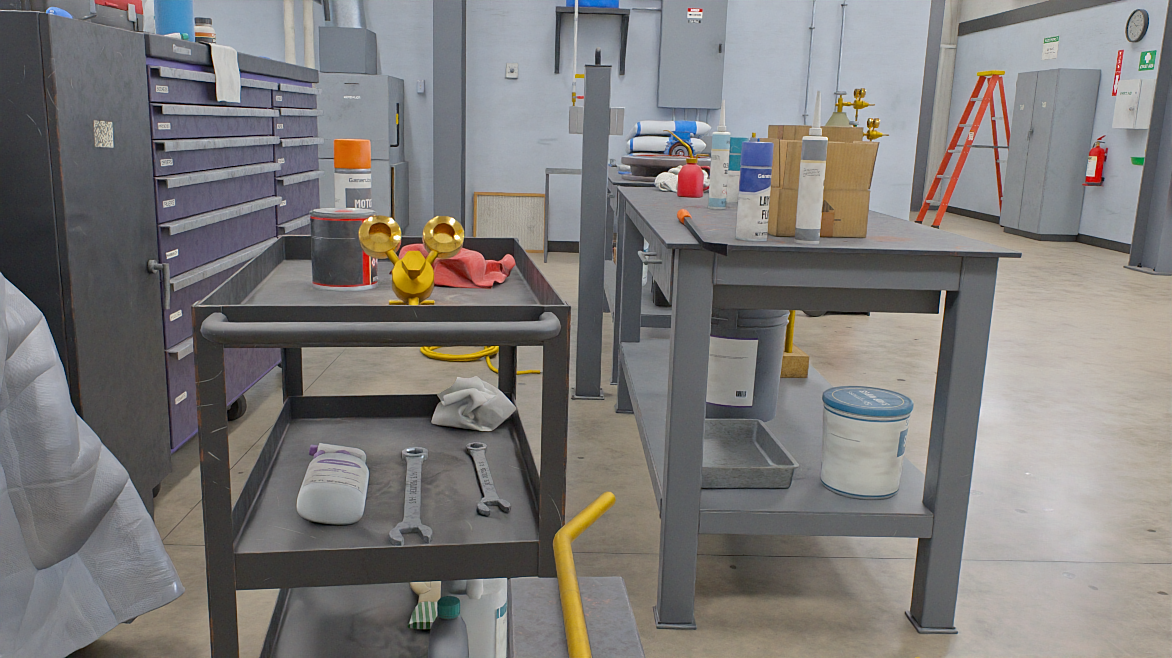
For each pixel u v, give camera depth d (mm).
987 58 12542
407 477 1595
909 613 2191
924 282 1958
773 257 1940
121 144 2184
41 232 1950
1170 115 7959
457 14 7391
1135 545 2616
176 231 2510
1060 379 4394
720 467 2148
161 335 2431
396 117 7232
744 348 2600
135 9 3074
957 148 13418
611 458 3172
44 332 1748
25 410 1702
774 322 2607
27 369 1705
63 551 1772
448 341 1124
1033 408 3910
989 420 3726
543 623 596
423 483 1598
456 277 1624
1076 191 10135
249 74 3198
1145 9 9162
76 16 2554
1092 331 5515
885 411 2079
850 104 5881
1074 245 9943
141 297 2308
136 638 2004
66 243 1958
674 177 3381
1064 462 3269
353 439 1806
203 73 2671
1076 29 10385
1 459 1702
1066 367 4628
